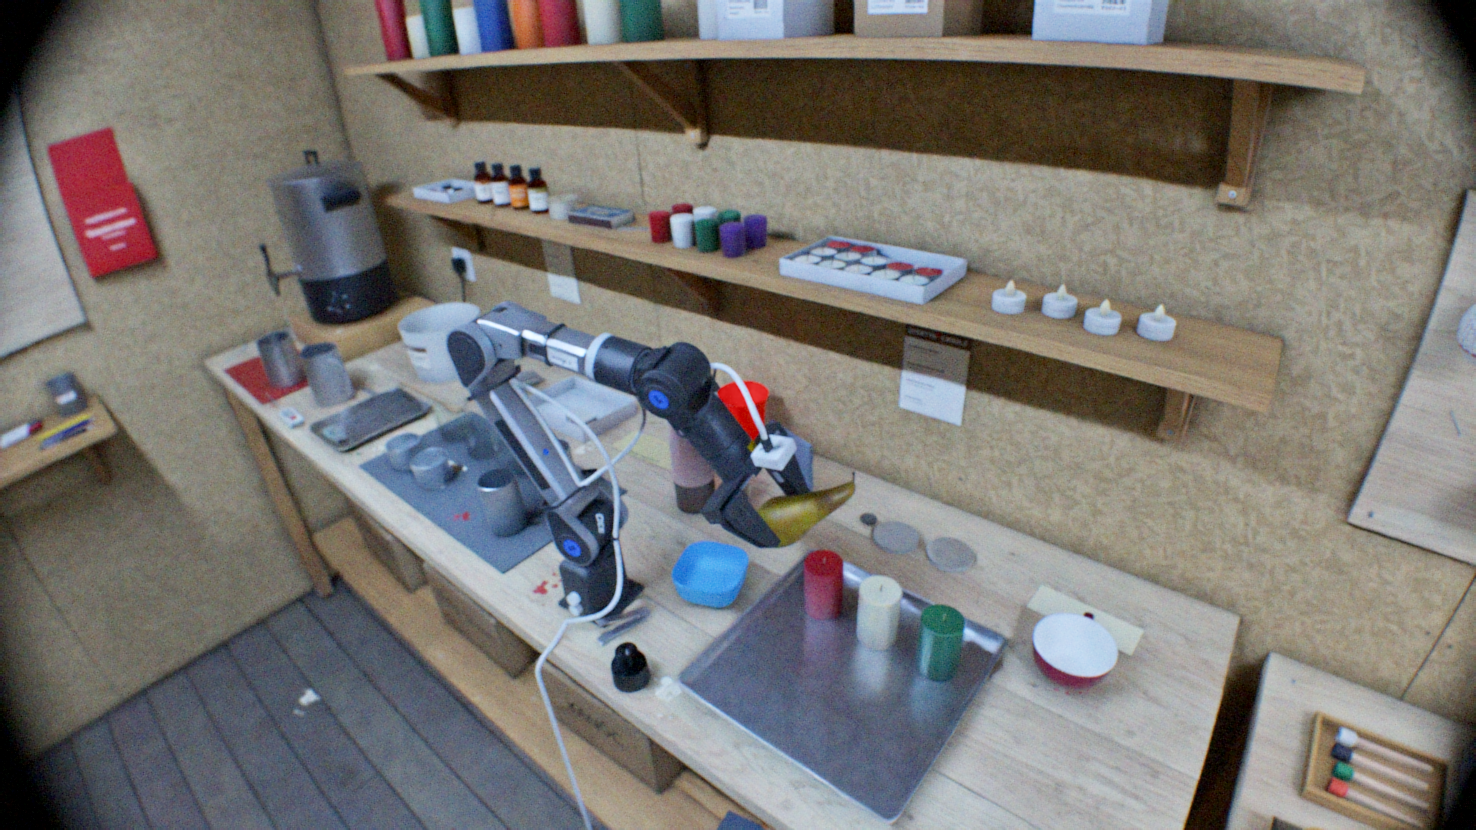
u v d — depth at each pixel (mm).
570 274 1547
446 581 1737
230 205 1793
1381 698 801
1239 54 510
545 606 992
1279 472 802
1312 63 479
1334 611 817
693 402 787
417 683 1969
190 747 1757
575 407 1489
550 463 896
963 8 717
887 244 1021
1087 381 917
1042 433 991
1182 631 889
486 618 1629
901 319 859
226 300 1856
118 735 1771
